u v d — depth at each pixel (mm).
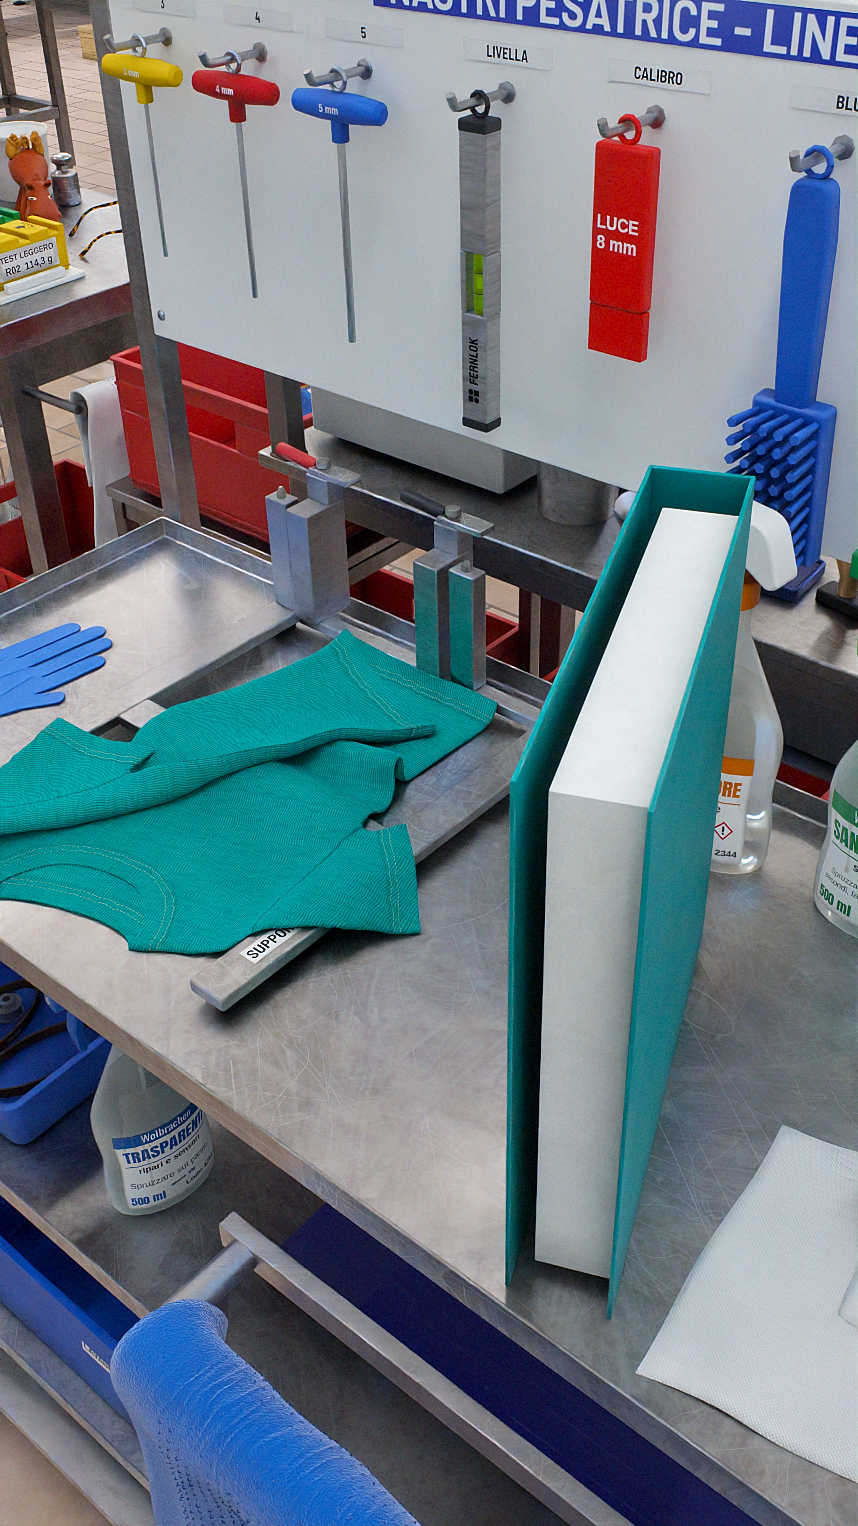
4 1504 1517
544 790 606
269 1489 704
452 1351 1036
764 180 828
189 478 1356
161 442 1329
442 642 1127
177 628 1254
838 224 789
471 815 1014
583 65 869
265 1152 802
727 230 857
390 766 1047
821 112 788
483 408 1001
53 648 1228
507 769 1051
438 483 1377
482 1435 725
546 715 583
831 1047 856
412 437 1379
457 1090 837
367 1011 888
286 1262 806
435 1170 792
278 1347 1072
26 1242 1532
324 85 1006
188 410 1797
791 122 802
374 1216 750
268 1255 810
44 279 1839
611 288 889
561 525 1303
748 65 803
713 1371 691
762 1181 780
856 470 875
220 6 1035
